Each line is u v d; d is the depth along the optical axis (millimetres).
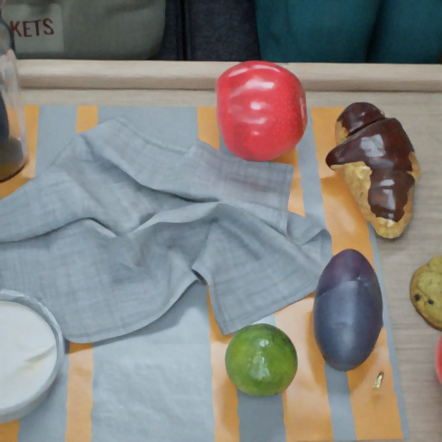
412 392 759
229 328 772
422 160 891
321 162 880
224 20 1345
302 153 884
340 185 866
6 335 730
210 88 922
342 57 1070
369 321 738
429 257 832
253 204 814
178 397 742
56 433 718
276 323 783
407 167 835
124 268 800
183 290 766
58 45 1235
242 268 805
